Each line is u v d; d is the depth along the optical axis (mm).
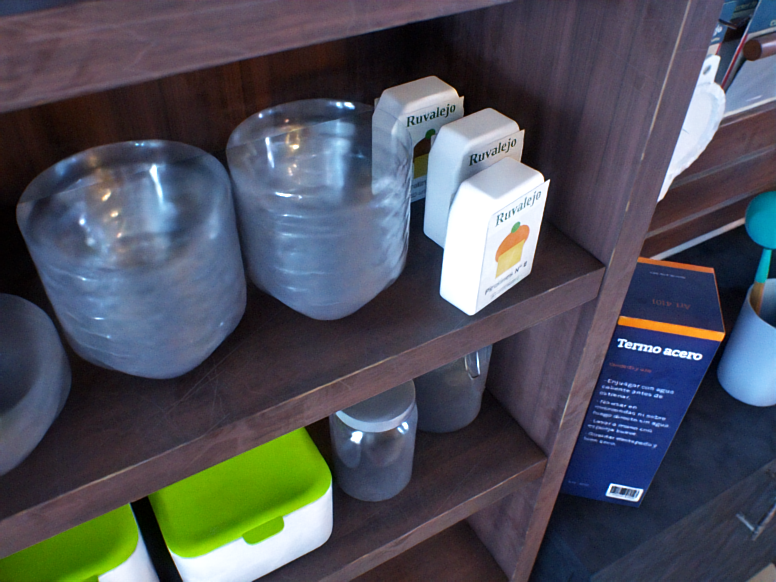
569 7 513
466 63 648
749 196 1312
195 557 571
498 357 779
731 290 1260
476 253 485
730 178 1233
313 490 616
